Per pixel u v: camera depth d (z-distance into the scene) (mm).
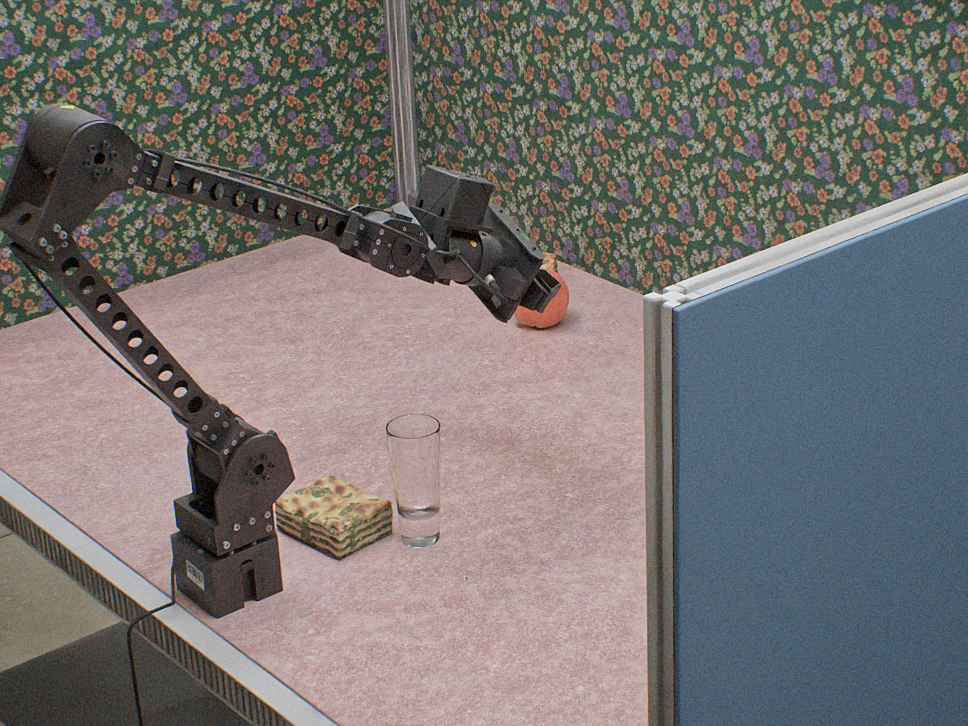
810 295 1389
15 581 3635
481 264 2161
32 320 2805
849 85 2367
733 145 2556
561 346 2646
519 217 2969
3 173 2709
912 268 1455
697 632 1423
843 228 1430
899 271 1446
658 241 2731
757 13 2452
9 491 2344
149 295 2871
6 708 2854
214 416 2006
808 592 1496
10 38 2655
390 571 2132
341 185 3087
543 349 2640
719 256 2641
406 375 2584
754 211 2562
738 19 2481
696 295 1326
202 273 2940
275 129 2975
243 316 2786
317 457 2383
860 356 1447
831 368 1430
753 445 1399
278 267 2949
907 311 1468
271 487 2054
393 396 2528
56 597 3577
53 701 2865
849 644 1552
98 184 1812
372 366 2614
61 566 2251
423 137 3105
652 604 1425
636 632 2002
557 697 1904
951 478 1573
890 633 1585
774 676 1501
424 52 3035
